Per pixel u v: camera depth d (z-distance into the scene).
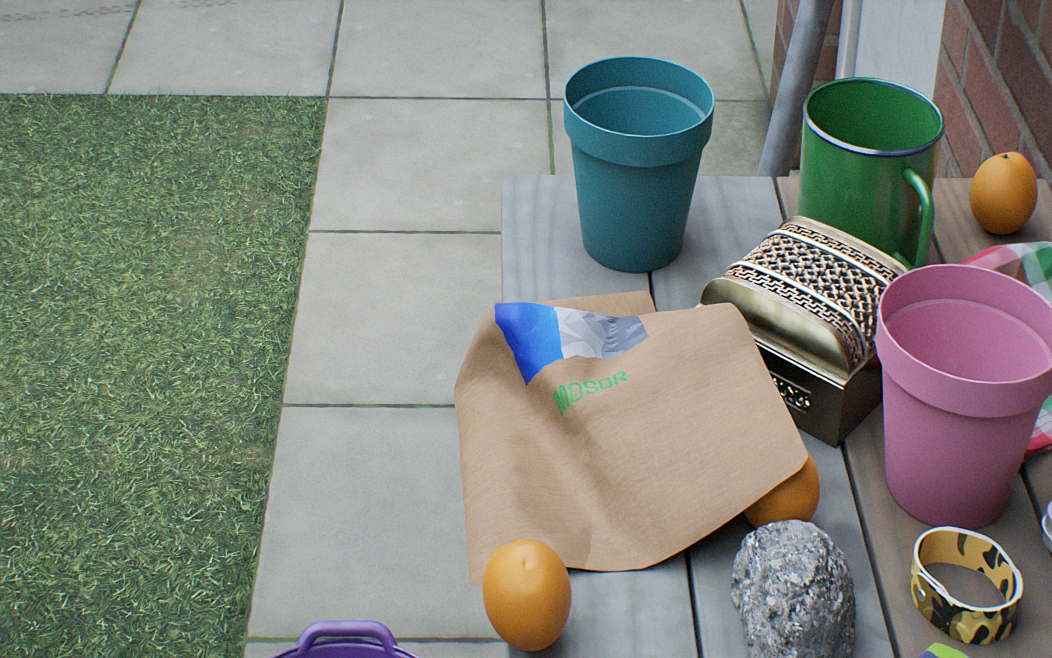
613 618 0.943
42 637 2.188
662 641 0.930
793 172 3.127
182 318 2.745
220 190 3.057
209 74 3.403
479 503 1.017
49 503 2.390
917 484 0.998
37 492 2.407
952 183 1.320
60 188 3.052
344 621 1.922
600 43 3.544
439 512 2.390
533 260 1.223
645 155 1.151
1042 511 1.021
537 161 3.159
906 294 1.027
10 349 2.671
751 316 1.081
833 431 1.059
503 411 1.075
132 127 3.230
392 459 2.479
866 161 1.153
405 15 3.630
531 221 1.264
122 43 3.502
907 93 1.222
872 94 1.235
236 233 2.946
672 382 1.033
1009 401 0.944
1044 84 1.706
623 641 0.930
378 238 2.942
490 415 1.075
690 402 1.022
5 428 2.518
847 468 1.061
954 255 1.239
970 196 1.257
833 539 0.997
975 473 0.977
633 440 1.013
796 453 0.964
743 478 0.971
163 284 2.820
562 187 1.304
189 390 2.598
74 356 2.658
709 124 1.176
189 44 3.504
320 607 2.239
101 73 3.397
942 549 0.979
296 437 2.514
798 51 1.635
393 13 3.636
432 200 3.043
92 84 3.360
